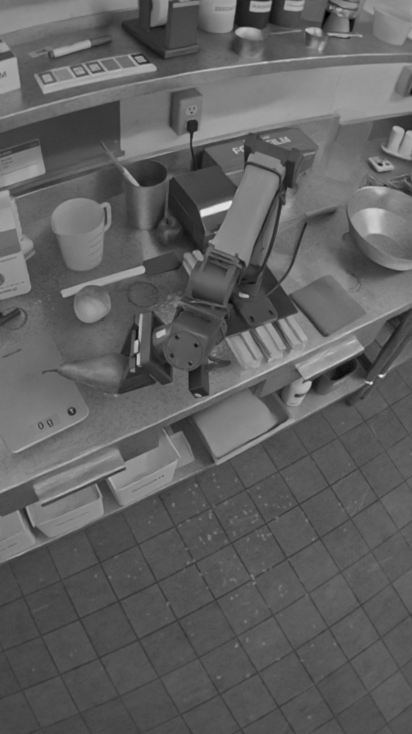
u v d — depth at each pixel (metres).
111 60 0.822
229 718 1.426
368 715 1.439
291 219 1.367
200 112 1.232
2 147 1.072
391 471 1.958
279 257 1.285
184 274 1.226
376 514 1.857
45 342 1.057
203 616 1.616
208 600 1.648
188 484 1.870
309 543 1.782
